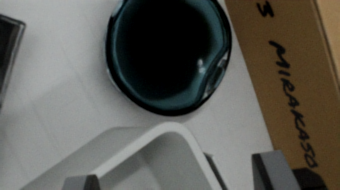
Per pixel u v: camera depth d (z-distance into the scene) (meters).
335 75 0.286
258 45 0.330
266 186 0.114
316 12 0.278
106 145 0.278
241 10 0.329
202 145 0.340
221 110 0.345
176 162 0.287
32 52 0.288
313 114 0.314
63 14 0.295
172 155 0.286
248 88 0.353
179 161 0.284
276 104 0.340
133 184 0.317
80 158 0.281
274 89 0.335
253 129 0.357
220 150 0.346
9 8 0.281
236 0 0.329
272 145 0.365
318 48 0.287
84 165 0.267
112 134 0.291
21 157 0.289
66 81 0.298
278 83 0.329
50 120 0.295
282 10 0.298
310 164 0.337
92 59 0.304
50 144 0.296
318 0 0.273
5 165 0.285
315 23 0.280
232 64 0.346
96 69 0.306
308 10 0.281
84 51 0.302
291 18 0.294
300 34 0.294
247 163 0.356
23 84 0.287
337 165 0.314
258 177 0.124
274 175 0.118
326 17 0.276
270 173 0.120
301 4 0.283
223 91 0.344
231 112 0.348
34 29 0.288
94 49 0.304
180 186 0.301
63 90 0.298
